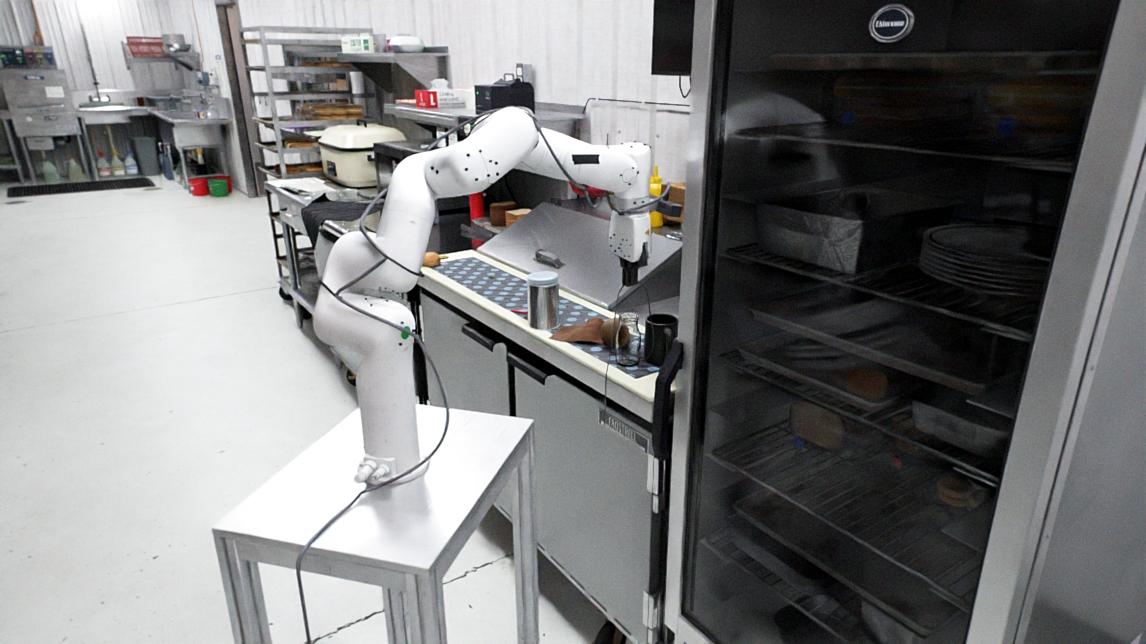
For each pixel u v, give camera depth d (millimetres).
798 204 1461
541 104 3154
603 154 1363
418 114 3240
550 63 3069
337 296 1183
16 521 2692
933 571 1409
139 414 3470
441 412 1487
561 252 2440
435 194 1257
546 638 2125
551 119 2823
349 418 1465
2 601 2305
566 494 2011
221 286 5377
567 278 2290
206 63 9176
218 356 4128
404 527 1126
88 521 2684
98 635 2163
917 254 1338
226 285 5400
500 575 2380
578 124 2967
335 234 3151
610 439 1768
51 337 4420
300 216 3767
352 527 1127
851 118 1300
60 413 3488
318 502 1191
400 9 4186
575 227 2546
